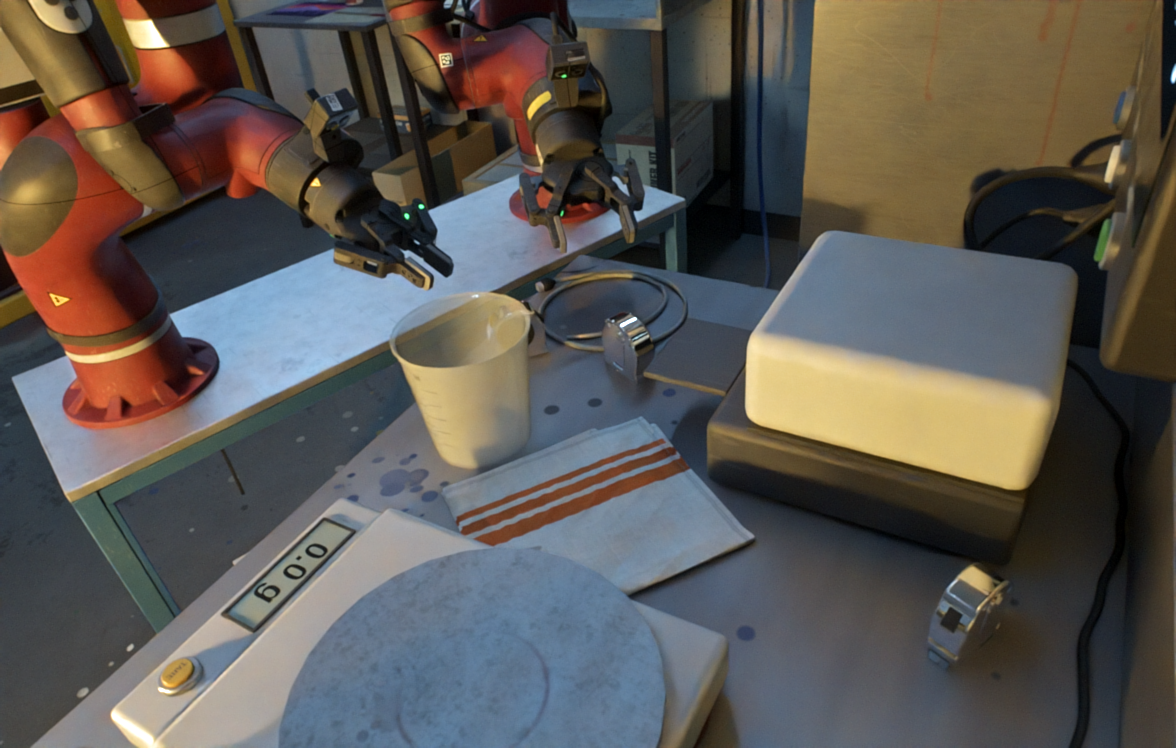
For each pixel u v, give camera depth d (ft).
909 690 1.716
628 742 1.461
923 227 2.822
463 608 1.742
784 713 1.701
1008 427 1.707
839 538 2.075
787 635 1.856
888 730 1.649
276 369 3.754
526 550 1.861
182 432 3.422
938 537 1.965
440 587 1.795
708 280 3.206
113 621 5.981
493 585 1.786
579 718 1.508
